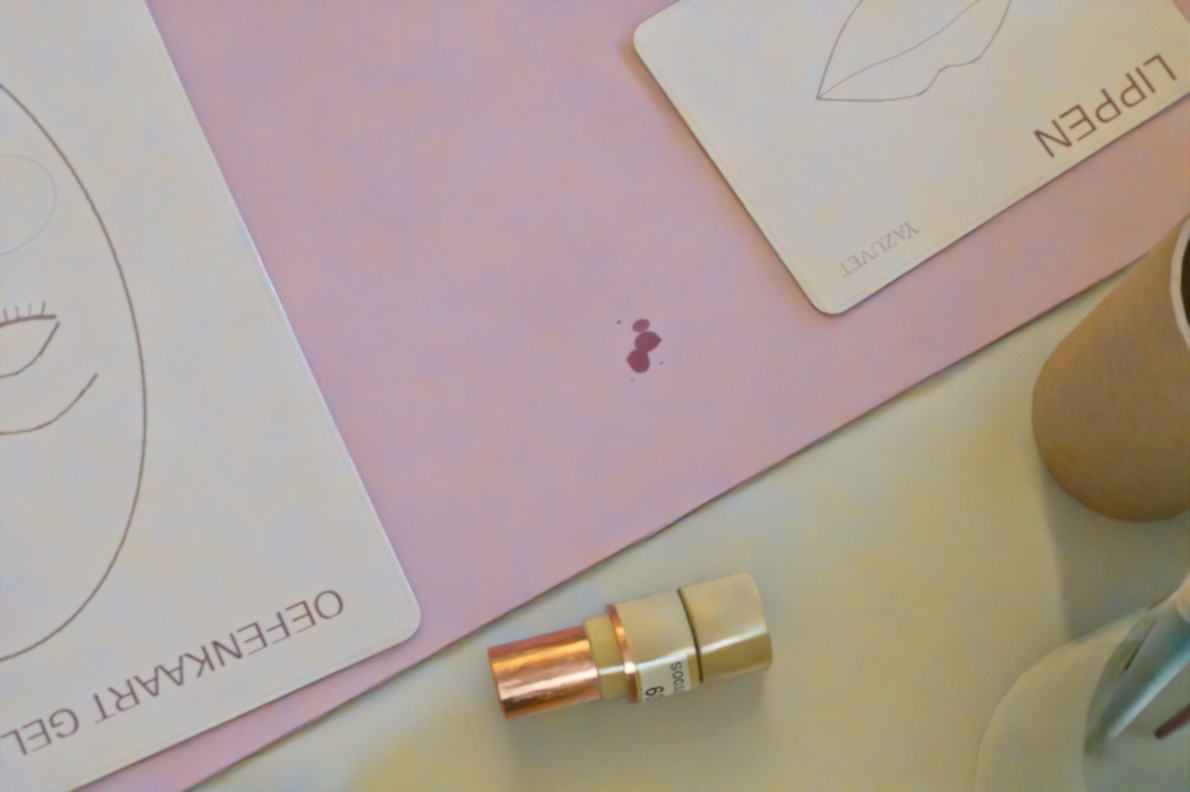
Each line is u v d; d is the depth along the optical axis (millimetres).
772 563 457
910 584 457
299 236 465
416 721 446
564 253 467
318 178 468
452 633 448
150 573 447
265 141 469
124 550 447
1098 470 439
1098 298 473
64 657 442
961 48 480
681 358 463
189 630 445
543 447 458
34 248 460
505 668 433
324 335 460
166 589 446
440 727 446
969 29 481
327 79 473
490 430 458
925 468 463
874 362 465
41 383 454
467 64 475
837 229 470
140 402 454
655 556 456
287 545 449
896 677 453
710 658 435
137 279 460
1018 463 464
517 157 471
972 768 450
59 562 446
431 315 463
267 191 466
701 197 471
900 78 478
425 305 463
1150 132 480
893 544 459
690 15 478
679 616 435
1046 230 473
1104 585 459
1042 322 471
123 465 451
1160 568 461
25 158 464
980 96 478
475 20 477
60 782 437
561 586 454
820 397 463
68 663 442
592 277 466
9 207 462
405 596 448
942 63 479
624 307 465
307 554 449
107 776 439
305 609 447
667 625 434
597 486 457
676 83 475
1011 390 467
